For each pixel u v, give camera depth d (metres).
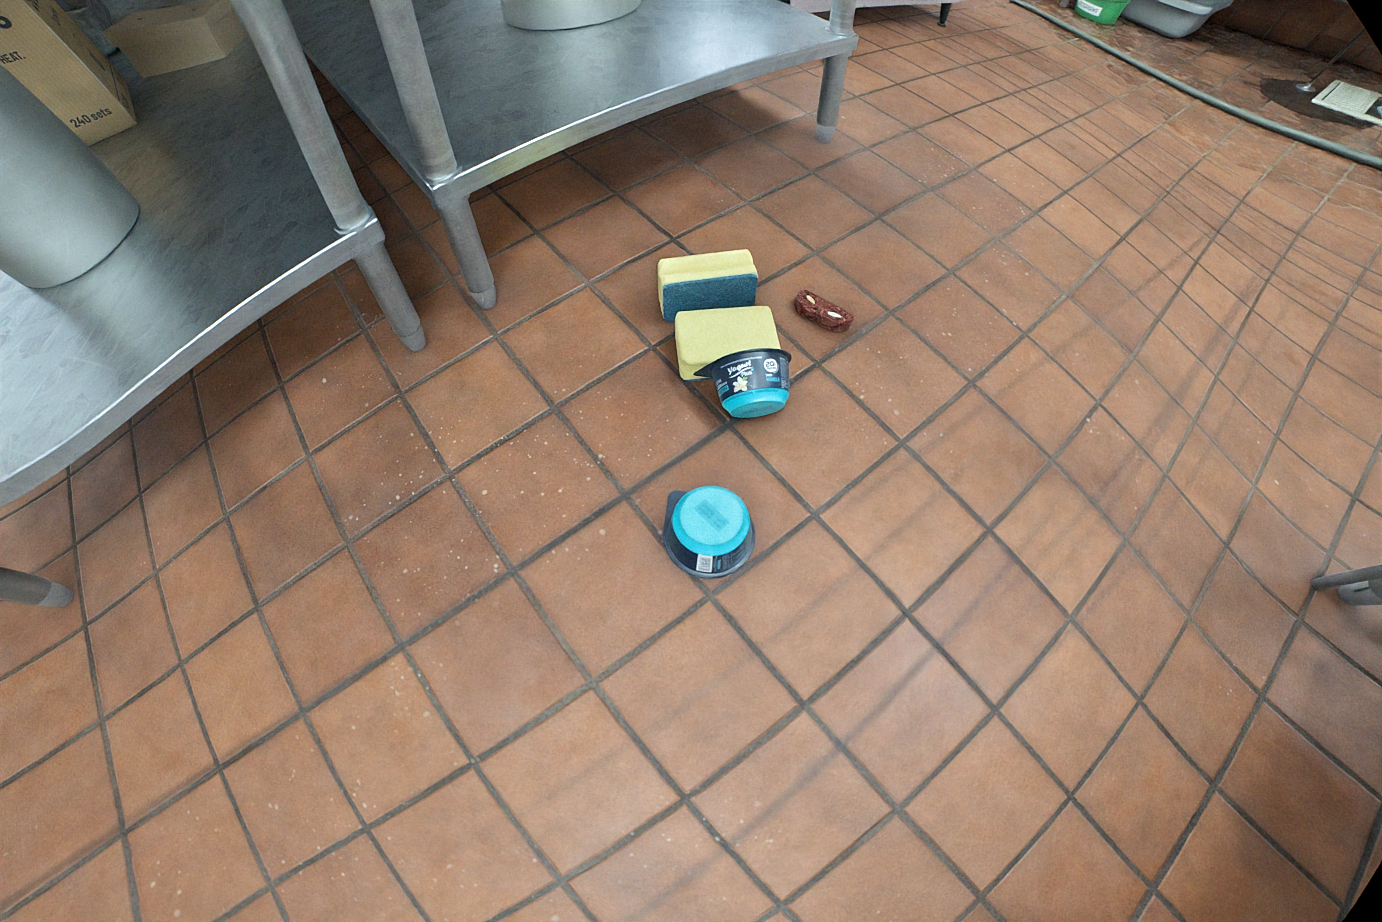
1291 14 1.649
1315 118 1.380
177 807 0.535
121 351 0.573
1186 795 0.523
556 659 0.651
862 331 0.866
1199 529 0.695
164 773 0.554
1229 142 1.282
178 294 0.614
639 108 0.771
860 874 0.525
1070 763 0.562
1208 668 0.596
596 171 1.060
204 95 0.941
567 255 0.950
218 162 0.774
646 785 0.583
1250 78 1.529
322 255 0.631
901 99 1.214
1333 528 0.683
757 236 0.965
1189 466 0.747
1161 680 0.597
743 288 0.832
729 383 0.735
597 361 0.845
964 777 0.570
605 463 0.768
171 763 0.560
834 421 0.792
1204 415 0.793
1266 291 0.954
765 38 0.863
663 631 0.665
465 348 0.862
